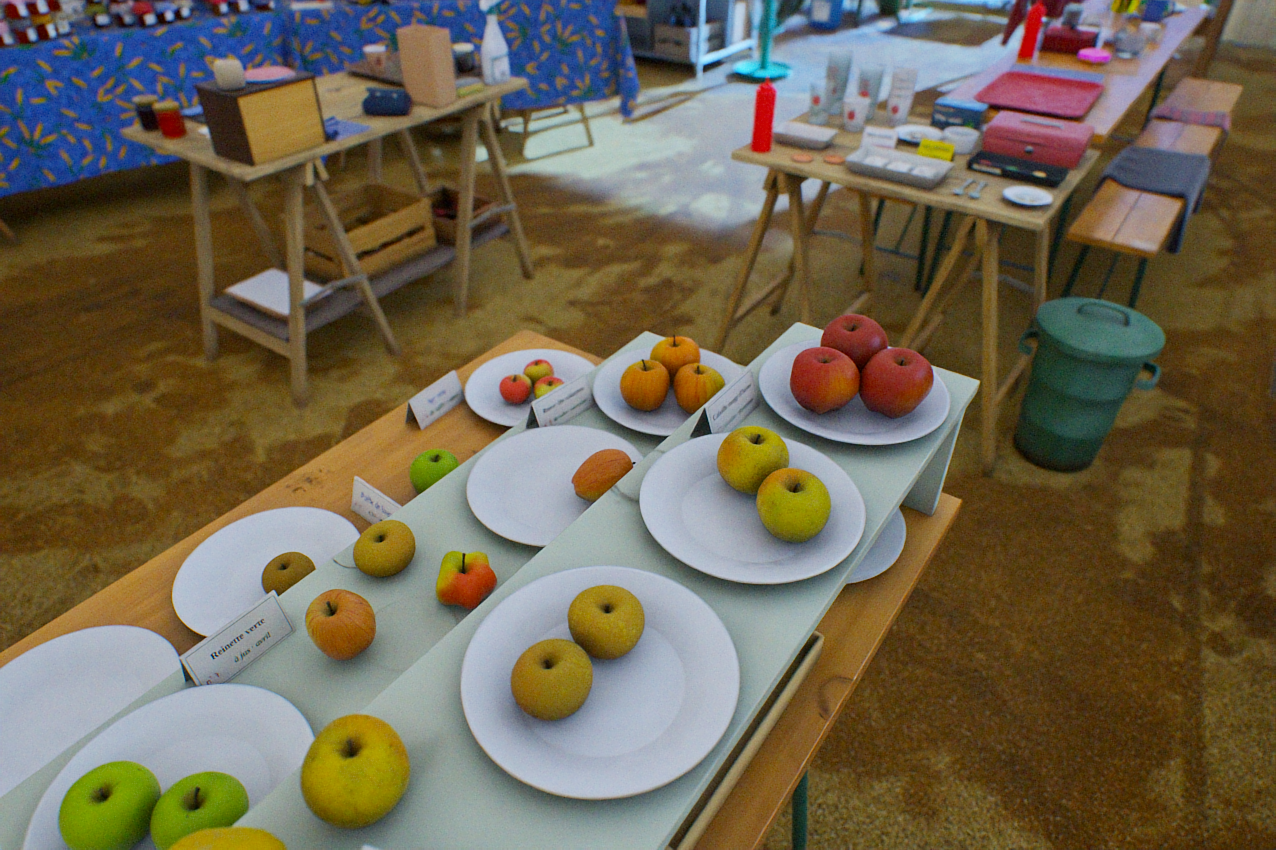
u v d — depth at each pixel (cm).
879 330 98.5
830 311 313.9
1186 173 294.0
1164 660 187.2
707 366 113.4
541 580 74.4
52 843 66.3
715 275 337.2
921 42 658.9
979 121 236.5
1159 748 169.9
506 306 316.2
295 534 109.5
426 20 394.5
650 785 59.0
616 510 84.6
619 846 57.5
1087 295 324.5
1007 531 220.0
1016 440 245.5
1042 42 316.3
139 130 242.7
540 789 60.8
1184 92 380.7
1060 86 277.6
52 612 197.3
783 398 98.7
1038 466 241.4
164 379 276.1
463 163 286.3
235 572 104.7
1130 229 259.6
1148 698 179.3
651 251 354.8
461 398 134.4
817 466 87.9
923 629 194.0
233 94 208.4
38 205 392.7
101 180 418.3
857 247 358.5
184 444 248.5
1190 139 328.3
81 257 348.7
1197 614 197.8
